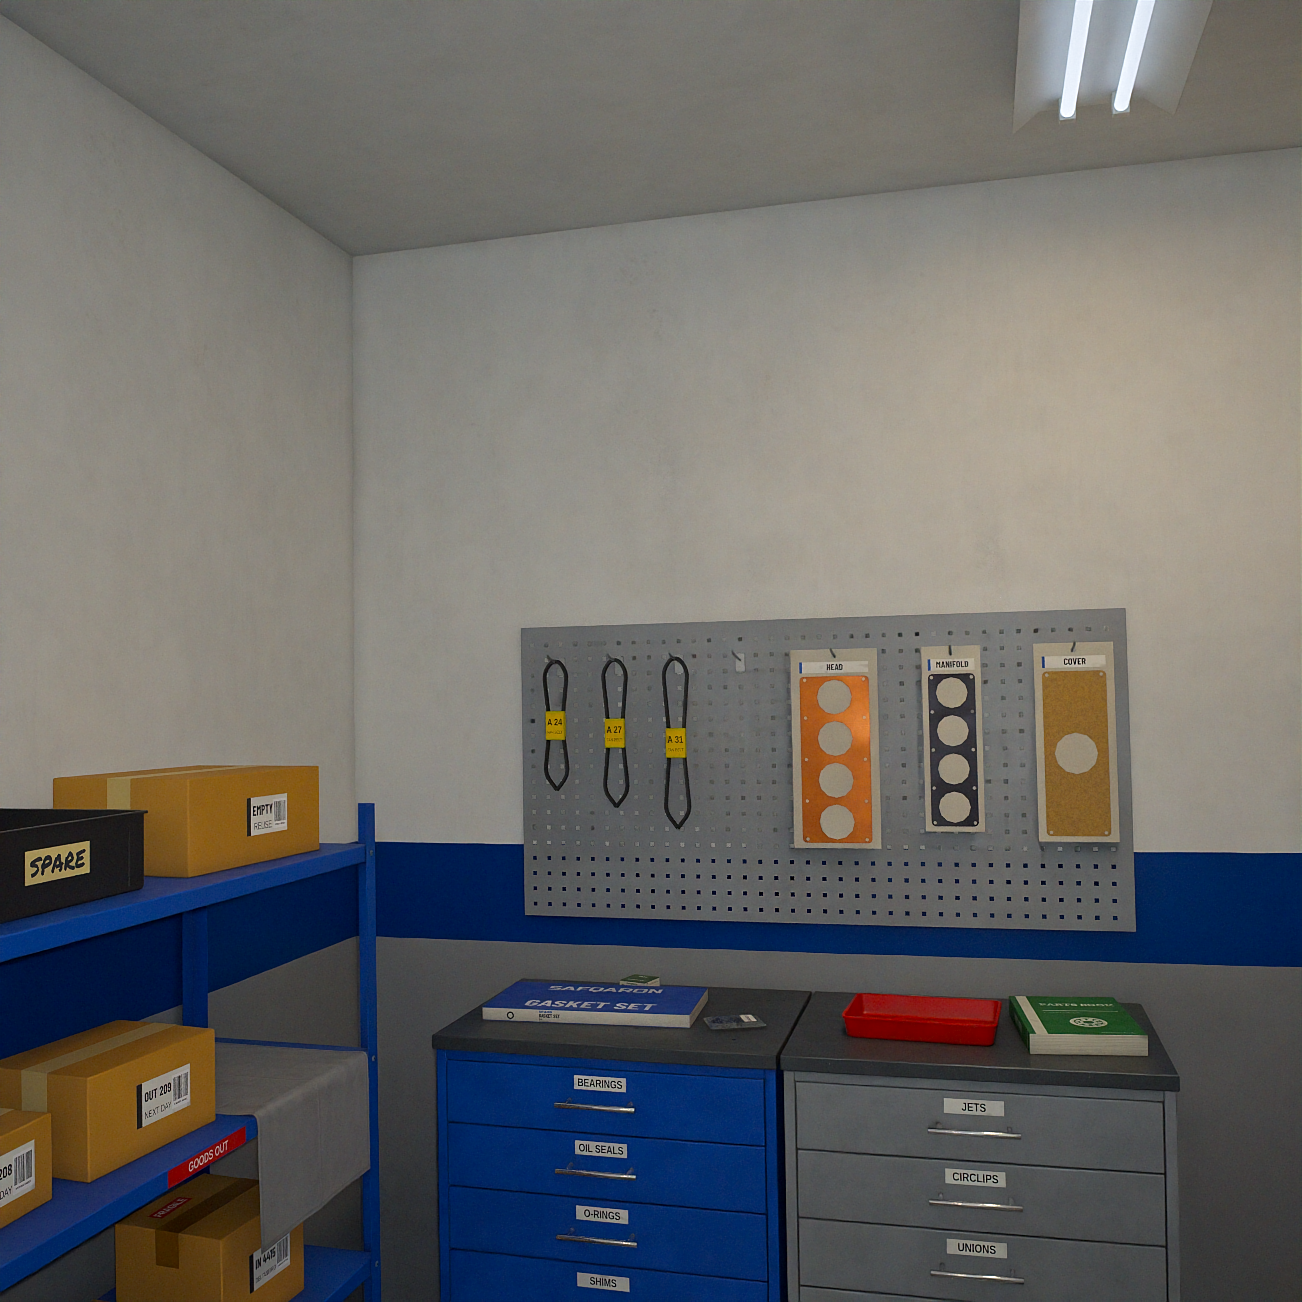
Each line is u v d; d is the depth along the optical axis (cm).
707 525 301.3
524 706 309.4
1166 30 213.0
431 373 322.2
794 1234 236.6
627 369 308.3
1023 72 222.1
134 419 240.9
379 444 325.2
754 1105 239.6
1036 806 276.8
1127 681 272.8
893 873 284.3
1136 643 274.7
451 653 317.5
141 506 242.3
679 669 299.2
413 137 259.9
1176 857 270.7
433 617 319.2
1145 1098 221.3
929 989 283.3
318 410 310.2
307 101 243.0
